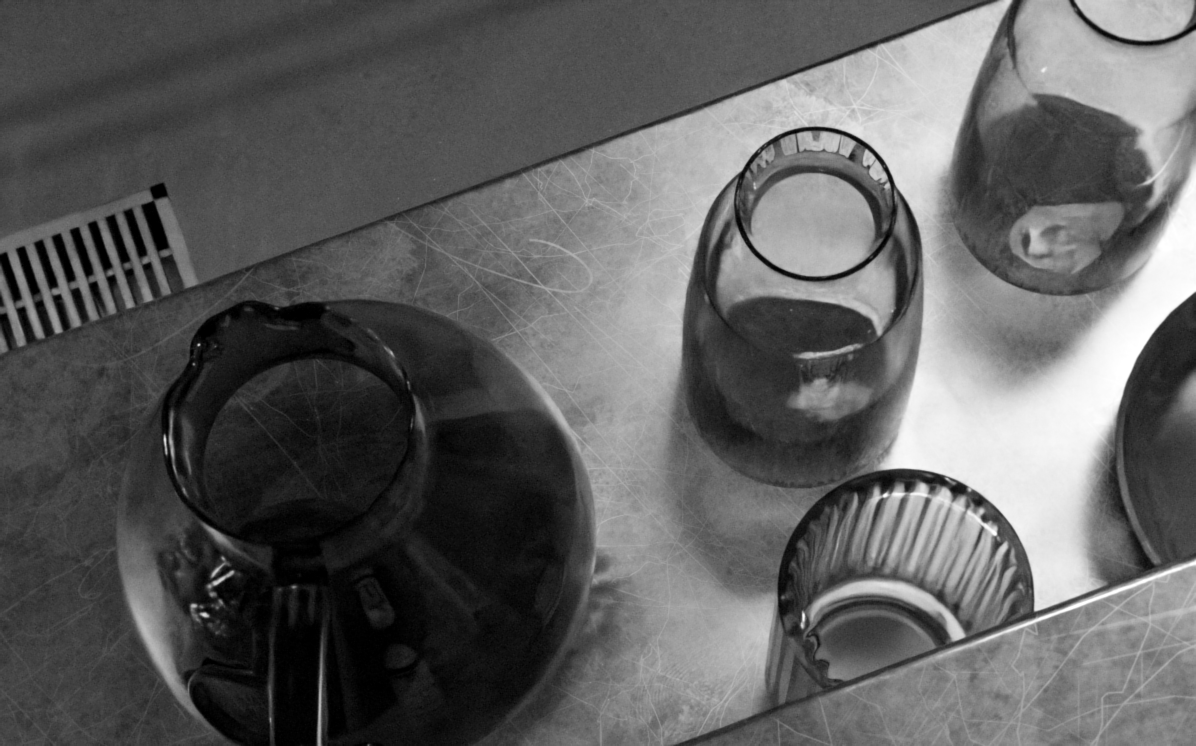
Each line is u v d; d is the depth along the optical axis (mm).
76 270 2168
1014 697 657
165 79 2206
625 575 1196
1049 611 662
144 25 2219
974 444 1205
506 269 1233
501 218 1240
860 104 1247
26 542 1210
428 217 1241
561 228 1237
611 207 1239
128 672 1193
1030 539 1194
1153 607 661
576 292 1230
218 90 2202
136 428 1221
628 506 1204
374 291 1233
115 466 1217
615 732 1179
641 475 1207
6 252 2175
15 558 1208
